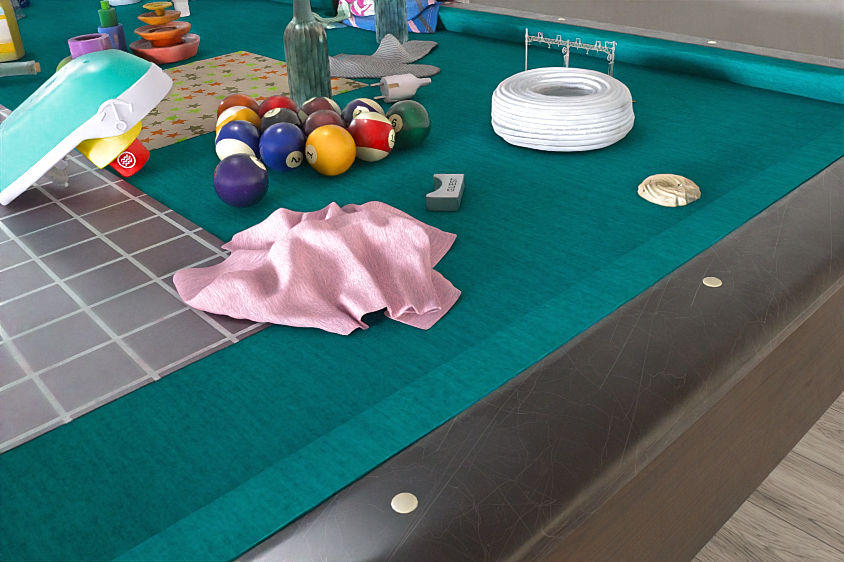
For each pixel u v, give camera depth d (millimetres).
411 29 1475
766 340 499
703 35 2208
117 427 490
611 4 2397
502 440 405
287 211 695
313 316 574
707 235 595
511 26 1333
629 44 1170
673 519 532
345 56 1315
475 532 356
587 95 882
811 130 906
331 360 544
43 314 618
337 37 1478
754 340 492
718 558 1267
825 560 1248
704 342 477
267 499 375
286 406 501
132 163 861
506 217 734
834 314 640
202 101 1134
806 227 600
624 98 878
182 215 777
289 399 508
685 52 1105
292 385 521
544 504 375
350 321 570
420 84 1093
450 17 1436
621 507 456
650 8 2302
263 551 347
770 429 625
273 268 627
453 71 1211
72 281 664
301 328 582
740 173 801
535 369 457
